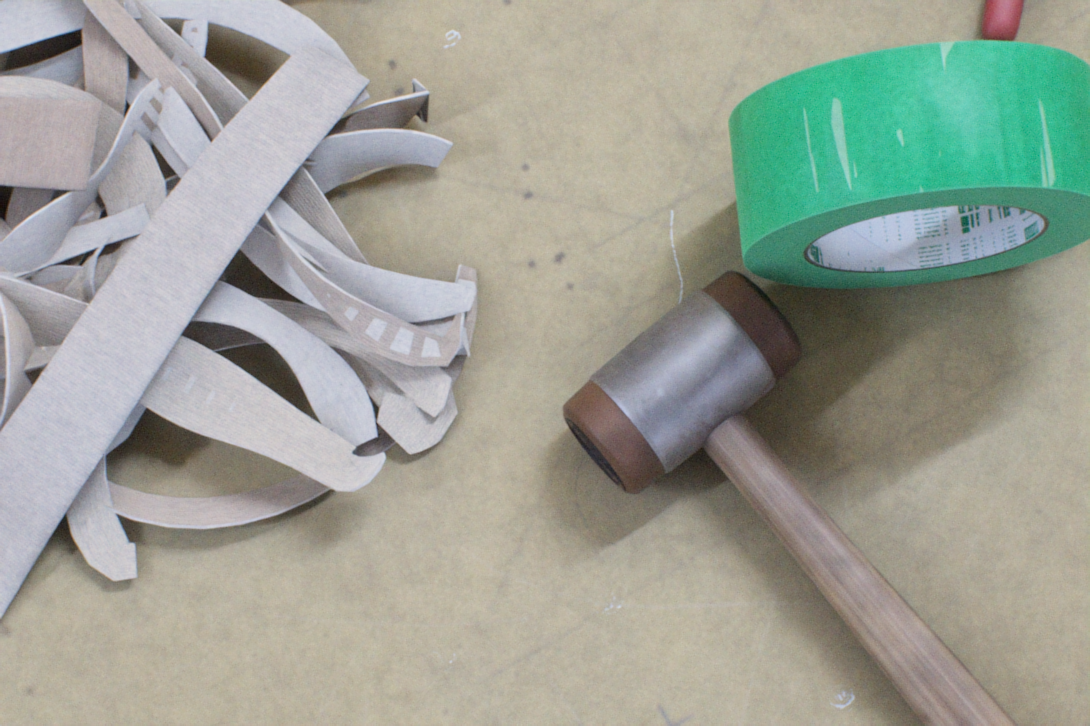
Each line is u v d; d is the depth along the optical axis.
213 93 0.946
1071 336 0.954
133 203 0.934
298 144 0.933
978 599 0.934
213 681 0.925
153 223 0.916
